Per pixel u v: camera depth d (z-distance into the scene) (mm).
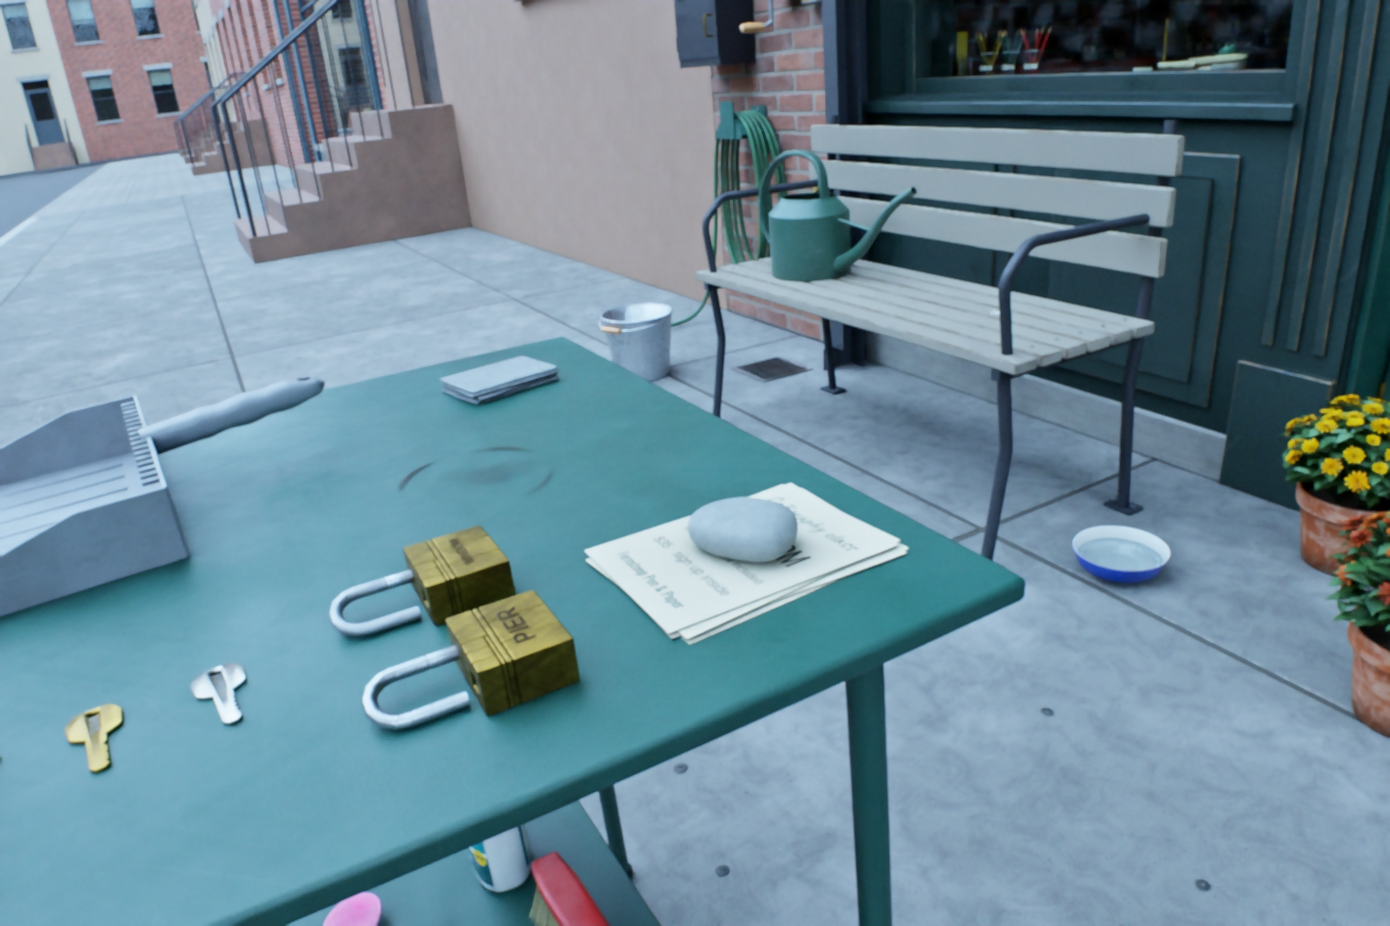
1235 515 1940
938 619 431
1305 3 1666
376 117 6786
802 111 3121
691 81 3686
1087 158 1836
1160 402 2196
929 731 1408
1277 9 4624
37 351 4420
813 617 439
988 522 1794
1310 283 1807
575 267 5101
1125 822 1203
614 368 836
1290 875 1093
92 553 519
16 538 588
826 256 2309
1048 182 1924
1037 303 1974
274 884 311
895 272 2355
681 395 2957
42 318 5230
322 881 312
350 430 741
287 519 591
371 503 604
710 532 482
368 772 362
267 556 544
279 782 359
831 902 1132
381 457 679
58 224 10955
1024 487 2151
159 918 299
